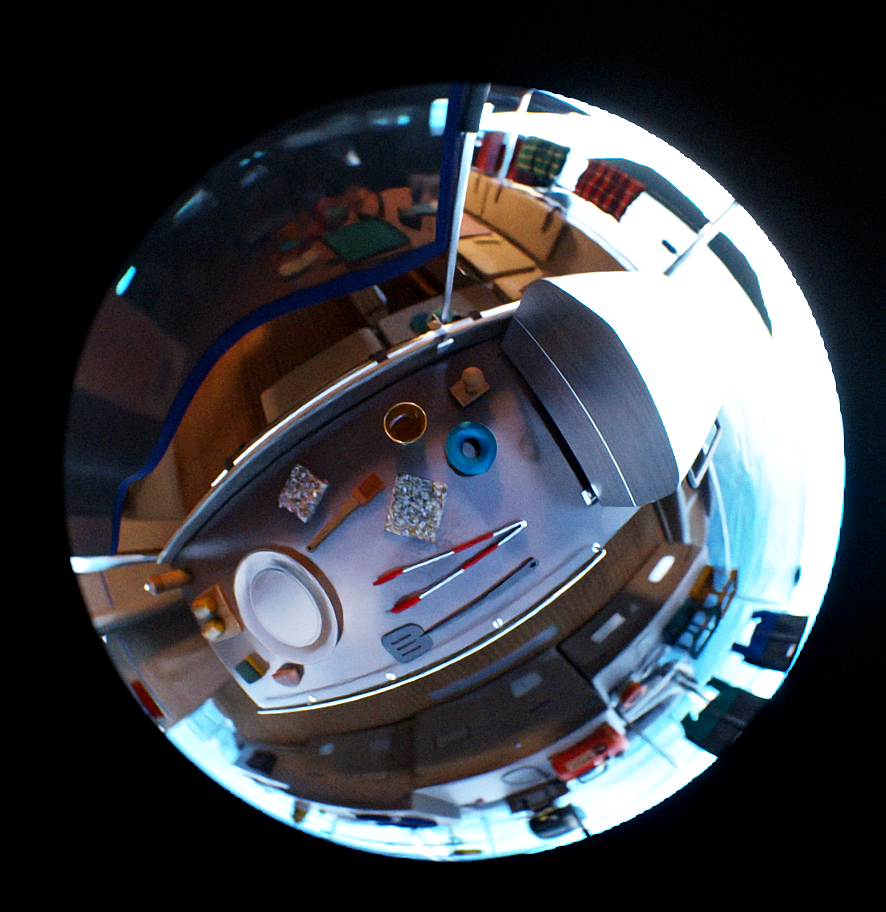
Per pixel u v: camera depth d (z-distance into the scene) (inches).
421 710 44.47
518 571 16.70
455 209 6.23
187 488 44.97
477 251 41.42
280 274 5.69
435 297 38.77
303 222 3.86
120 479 4.31
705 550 37.84
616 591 53.43
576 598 52.26
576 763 14.35
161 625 19.38
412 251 7.66
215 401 49.24
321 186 2.70
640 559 55.25
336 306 56.17
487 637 49.27
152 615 17.03
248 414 50.15
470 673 47.52
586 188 18.19
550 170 18.85
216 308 5.12
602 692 31.32
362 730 40.93
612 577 53.80
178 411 6.38
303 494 15.55
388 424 15.79
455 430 16.58
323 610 14.87
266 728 33.80
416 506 16.74
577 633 49.02
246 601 14.03
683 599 34.26
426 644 15.55
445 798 14.85
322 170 2.05
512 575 16.61
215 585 13.61
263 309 7.01
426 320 35.44
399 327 36.88
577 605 52.05
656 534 56.75
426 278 59.90
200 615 11.36
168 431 6.16
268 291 6.21
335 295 8.11
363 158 2.18
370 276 7.87
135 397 3.23
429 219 6.33
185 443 46.33
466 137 2.17
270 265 5.01
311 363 34.86
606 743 15.50
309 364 34.82
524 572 16.74
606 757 12.62
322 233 4.71
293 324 54.38
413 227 6.33
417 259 8.34
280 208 2.79
